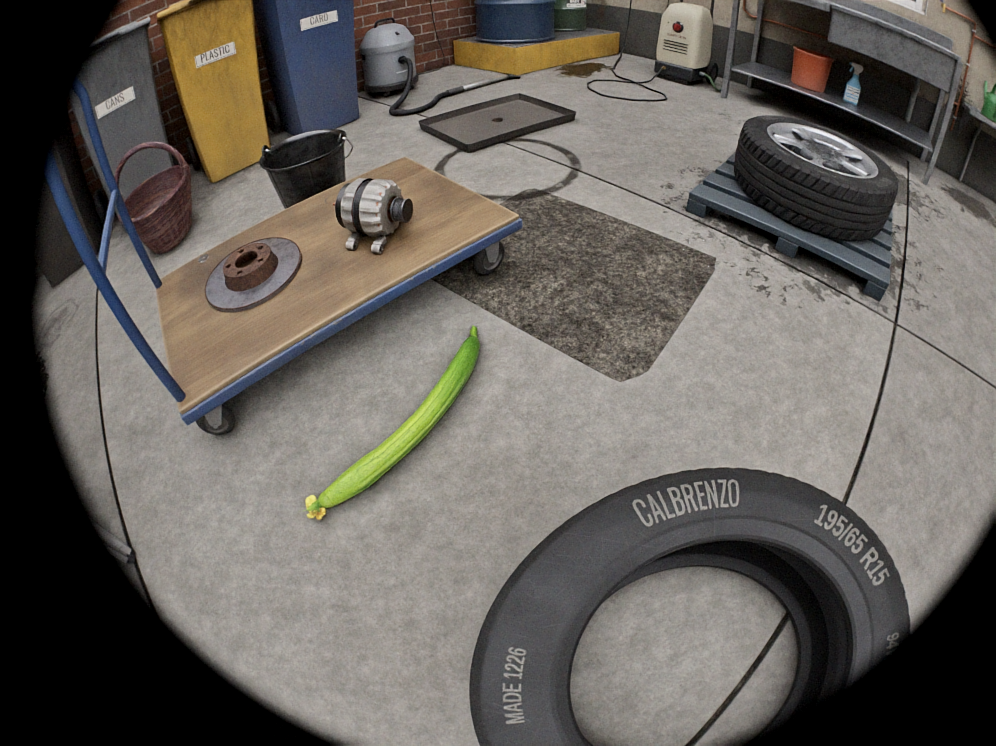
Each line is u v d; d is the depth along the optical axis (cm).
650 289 114.9
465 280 117.3
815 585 53.7
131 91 114.6
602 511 52.9
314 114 197.2
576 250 127.4
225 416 74.2
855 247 120.3
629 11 311.4
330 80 193.8
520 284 116.2
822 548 45.0
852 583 39.7
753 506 51.6
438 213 110.8
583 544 49.1
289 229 106.9
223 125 161.1
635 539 49.6
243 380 71.0
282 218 111.4
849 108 205.7
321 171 123.7
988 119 147.0
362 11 234.0
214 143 161.8
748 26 264.1
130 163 129.5
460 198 116.4
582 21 324.3
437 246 100.1
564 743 28.4
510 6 258.6
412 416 79.8
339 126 213.1
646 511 52.3
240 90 158.9
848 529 45.9
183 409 62.4
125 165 127.6
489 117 210.8
